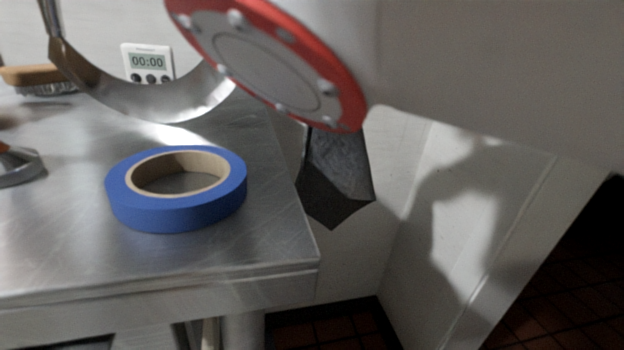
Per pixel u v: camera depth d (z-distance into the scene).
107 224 0.178
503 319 1.136
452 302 0.660
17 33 0.429
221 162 0.227
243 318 0.233
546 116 0.059
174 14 0.093
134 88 0.312
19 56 0.444
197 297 0.165
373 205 0.814
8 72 0.335
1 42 0.430
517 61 0.055
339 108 0.099
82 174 0.223
